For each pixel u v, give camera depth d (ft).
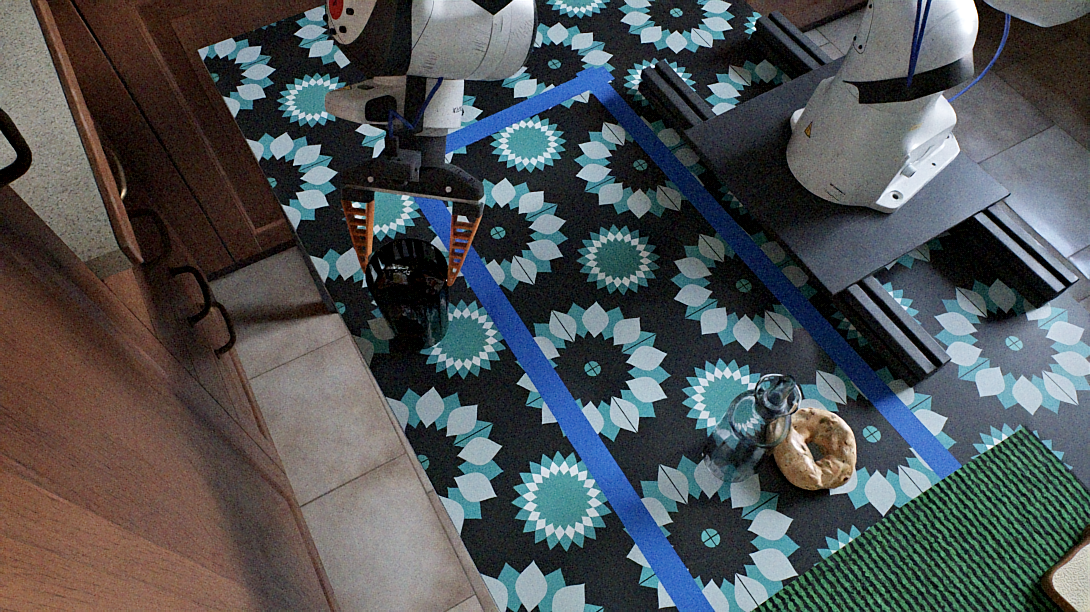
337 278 3.017
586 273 3.037
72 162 2.774
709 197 3.231
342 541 4.934
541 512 2.561
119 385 2.301
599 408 2.750
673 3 3.841
